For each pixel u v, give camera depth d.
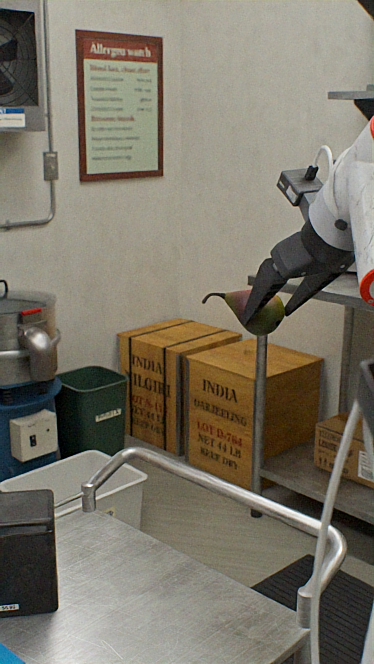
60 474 2.761
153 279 3.615
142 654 0.885
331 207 0.799
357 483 2.648
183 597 0.991
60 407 3.016
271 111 3.146
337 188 0.792
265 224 3.282
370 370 0.411
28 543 0.928
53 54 3.011
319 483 2.647
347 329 2.993
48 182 3.113
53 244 3.189
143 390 3.405
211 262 3.560
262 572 2.479
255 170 3.266
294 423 3.077
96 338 3.447
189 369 3.147
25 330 2.571
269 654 0.886
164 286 3.673
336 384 3.164
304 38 2.964
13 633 0.920
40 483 2.704
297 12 2.965
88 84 3.140
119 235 3.422
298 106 3.044
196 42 3.374
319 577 0.481
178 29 3.420
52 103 3.052
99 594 0.997
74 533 1.143
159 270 3.630
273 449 3.017
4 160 2.956
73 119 3.135
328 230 0.823
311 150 3.039
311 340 3.217
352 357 3.080
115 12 3.172
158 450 3.381
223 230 3.467
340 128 2.923
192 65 3.417
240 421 2.978
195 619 0.948
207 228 3.538
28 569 0.937
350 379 3.107
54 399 3.040
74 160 3.178
